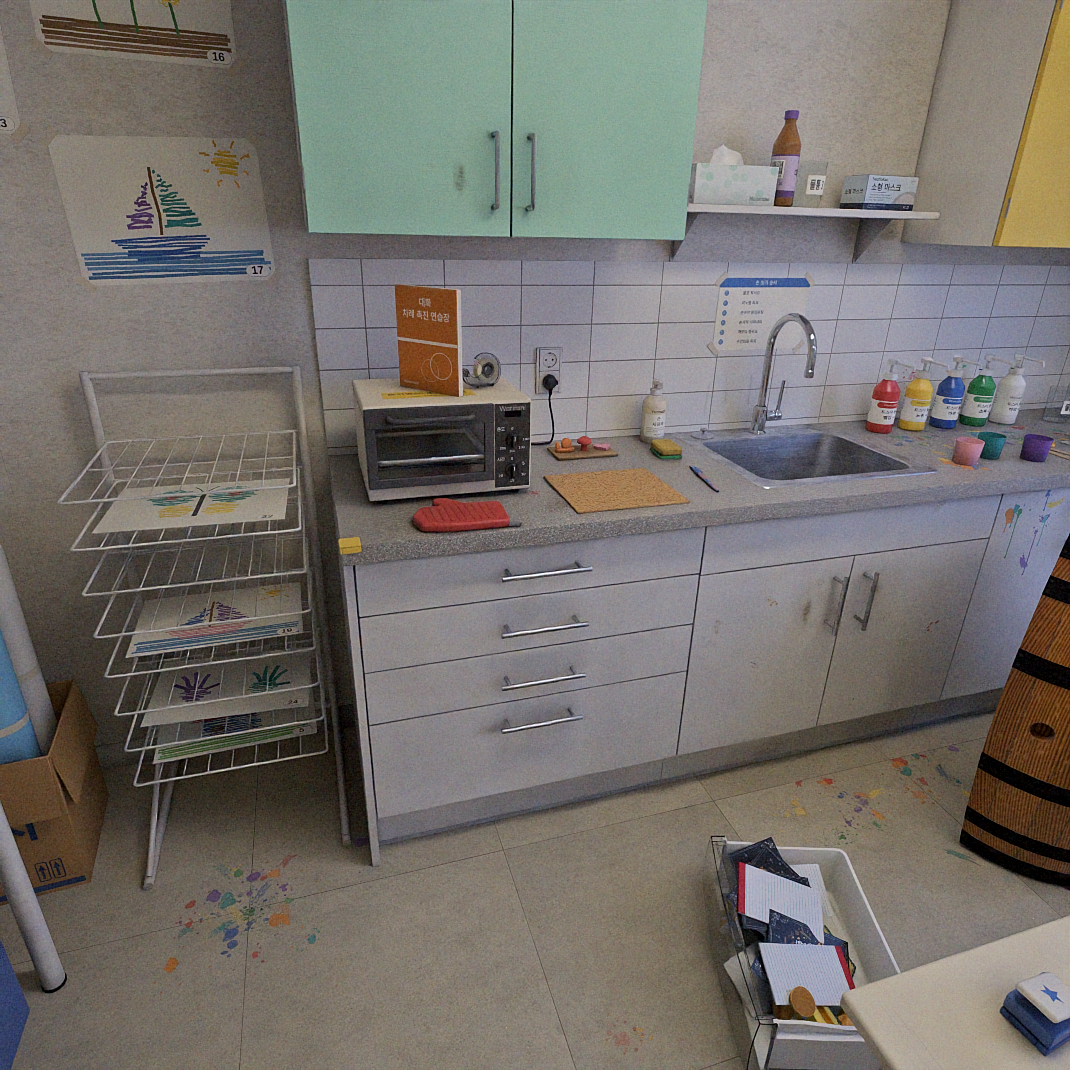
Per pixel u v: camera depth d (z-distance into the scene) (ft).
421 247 5.705
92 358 5.323
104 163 4.884
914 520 6.000
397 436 5.662
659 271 6.345
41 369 5.253
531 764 5.787
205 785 6.484
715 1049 4.515
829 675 6.450
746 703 6.267
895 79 6.334
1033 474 6.097
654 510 5.119
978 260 7.362
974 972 2.953
